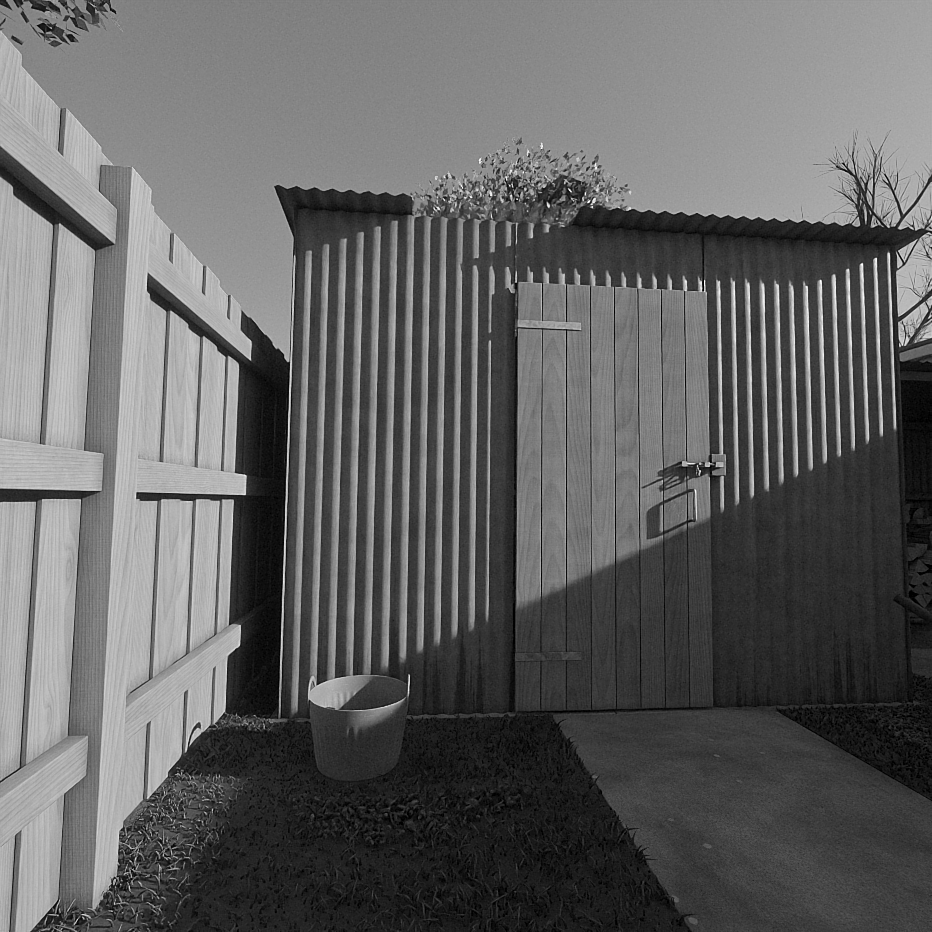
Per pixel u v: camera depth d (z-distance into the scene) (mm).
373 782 1779
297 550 2327
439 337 2445
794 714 2400
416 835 1501
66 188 1118
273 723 2235
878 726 2235
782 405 2601
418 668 2345
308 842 1465
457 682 2369
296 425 2364
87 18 3252
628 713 2395
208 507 2047
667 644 2434
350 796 1666
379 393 2416
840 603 2557
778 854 1439
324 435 2378
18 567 1081
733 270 2613
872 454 2633
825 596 2552
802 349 2620
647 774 1854
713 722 2302
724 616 2500
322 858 1400
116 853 1303
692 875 1354
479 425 2451
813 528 2573
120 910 1209
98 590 1251
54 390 1160
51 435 1153
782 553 2540
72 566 1232
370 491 2374
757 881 1335
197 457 1942
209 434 2044
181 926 1173
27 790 1036
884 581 2585
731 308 2592
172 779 1769
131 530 1345
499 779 1809
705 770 1887
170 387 1710
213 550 2142
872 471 2627
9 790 997
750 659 2499
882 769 1910
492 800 1661
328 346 2406
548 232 2536
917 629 4046
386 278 2443
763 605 2523
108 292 1294
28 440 1102
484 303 2483
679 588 2456
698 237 2601
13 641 1071
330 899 1236
